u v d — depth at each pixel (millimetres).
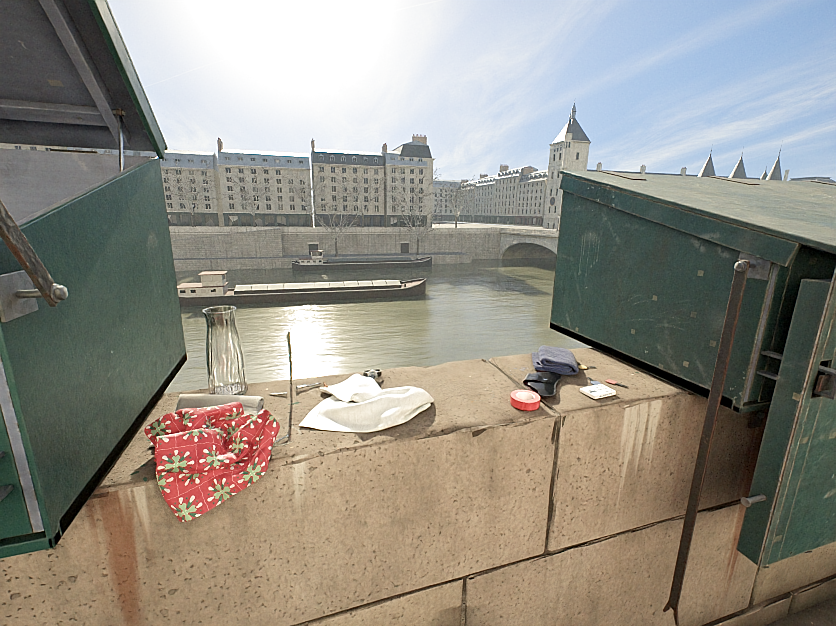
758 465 821
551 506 913
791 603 1338
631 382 1010
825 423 780
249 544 696
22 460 464
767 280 786
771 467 798
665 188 1139
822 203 1127
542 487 881
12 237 399
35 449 470
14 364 444
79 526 604
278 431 694
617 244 1139
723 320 870
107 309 667
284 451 701
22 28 716
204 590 690
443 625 885
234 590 708
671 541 1069
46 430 492
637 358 1096
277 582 731
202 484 637
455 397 914
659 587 1101
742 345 837
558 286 1405
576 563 973
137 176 836
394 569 808
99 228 657
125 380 718
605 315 1200
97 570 628
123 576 642
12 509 472
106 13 704
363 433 763
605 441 907
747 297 822
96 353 622
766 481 808
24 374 459
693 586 1152
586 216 1252
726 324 829
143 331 814
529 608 959
